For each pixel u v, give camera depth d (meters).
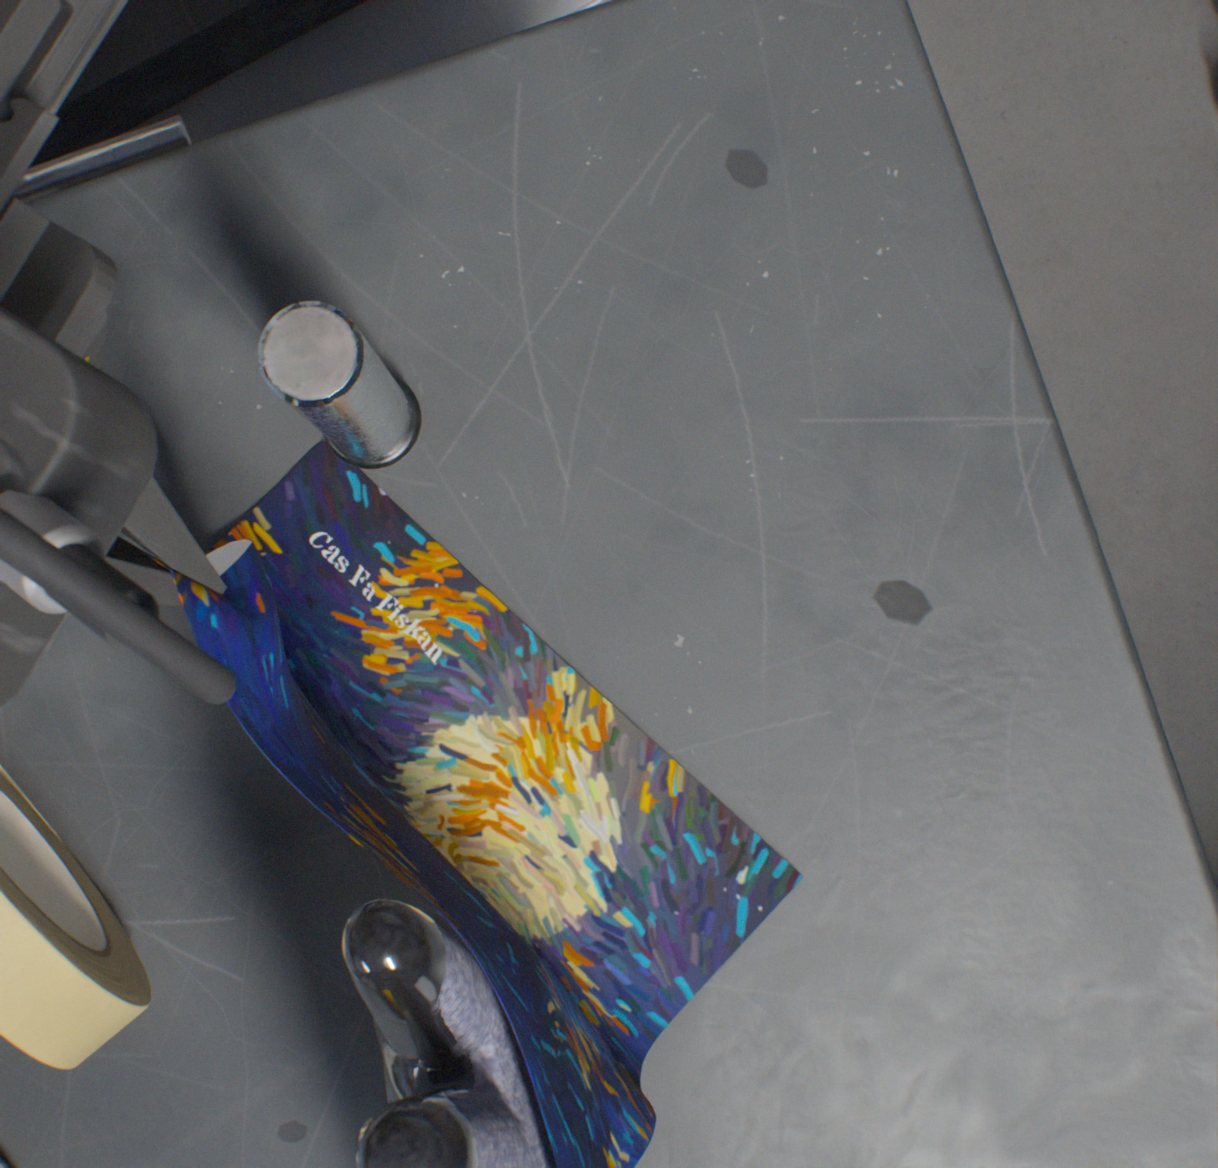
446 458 0.654
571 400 0.654
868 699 0.652
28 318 0.420
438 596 0.651
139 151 0.760
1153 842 0.650
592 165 0.656
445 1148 0.415
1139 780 0.651
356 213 0.655
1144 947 0.650
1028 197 1.559
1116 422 1.555
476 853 0.642
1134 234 1.558
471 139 0.656
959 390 0.654
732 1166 0.648
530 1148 0.494
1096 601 0.652
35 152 0.416
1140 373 1.556
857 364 0.654
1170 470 1.554
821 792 0.651
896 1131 0.648
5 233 0.422
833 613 0.652
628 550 0.653
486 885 0.638
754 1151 0.648
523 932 0.637
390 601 0.651
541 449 0.654
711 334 0.654
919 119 0.656
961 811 0.651
